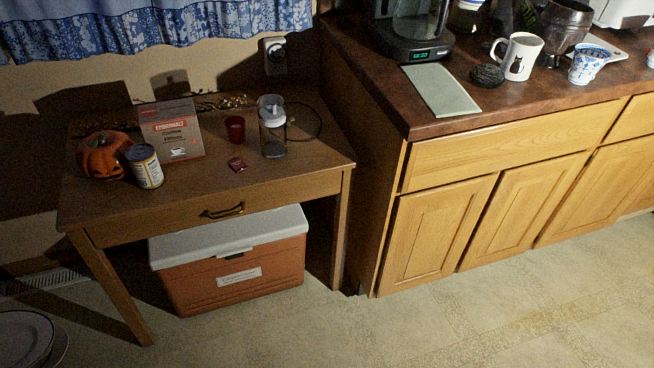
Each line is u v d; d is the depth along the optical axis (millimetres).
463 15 1218
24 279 1647
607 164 1371
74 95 1242
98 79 1233
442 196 1164
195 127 1075
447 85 1036
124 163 1033
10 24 1017
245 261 1408
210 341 1494
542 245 1661
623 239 1883
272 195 1144
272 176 1100
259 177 1096
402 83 1044
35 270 1663
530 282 1708
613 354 1503
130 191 1047
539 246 1658
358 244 1485
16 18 1015
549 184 1327
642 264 1788
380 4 1156
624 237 1891
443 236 1332
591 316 1607
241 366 1435
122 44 1112
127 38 1103
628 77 1097
